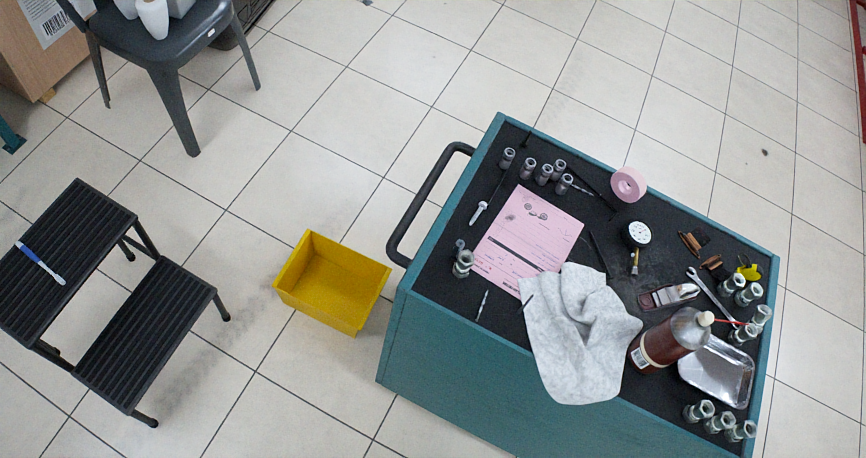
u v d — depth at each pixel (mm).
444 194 1973
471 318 884
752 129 2429
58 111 1910
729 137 2372
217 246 1741
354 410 1551
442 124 2138
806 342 1885
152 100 1998
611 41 2575
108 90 1992
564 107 2289
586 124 2259
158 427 1435
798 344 1875
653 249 1006
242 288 1684
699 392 873
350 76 2197
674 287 935
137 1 1462
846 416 1754
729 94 2530
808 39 2947
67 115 1907
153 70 1574
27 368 1443
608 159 2179
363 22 2374
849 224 2230
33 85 1822
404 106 2156
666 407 852
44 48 1792
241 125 1997
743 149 2348
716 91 2523
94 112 1931
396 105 2153
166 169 1855
